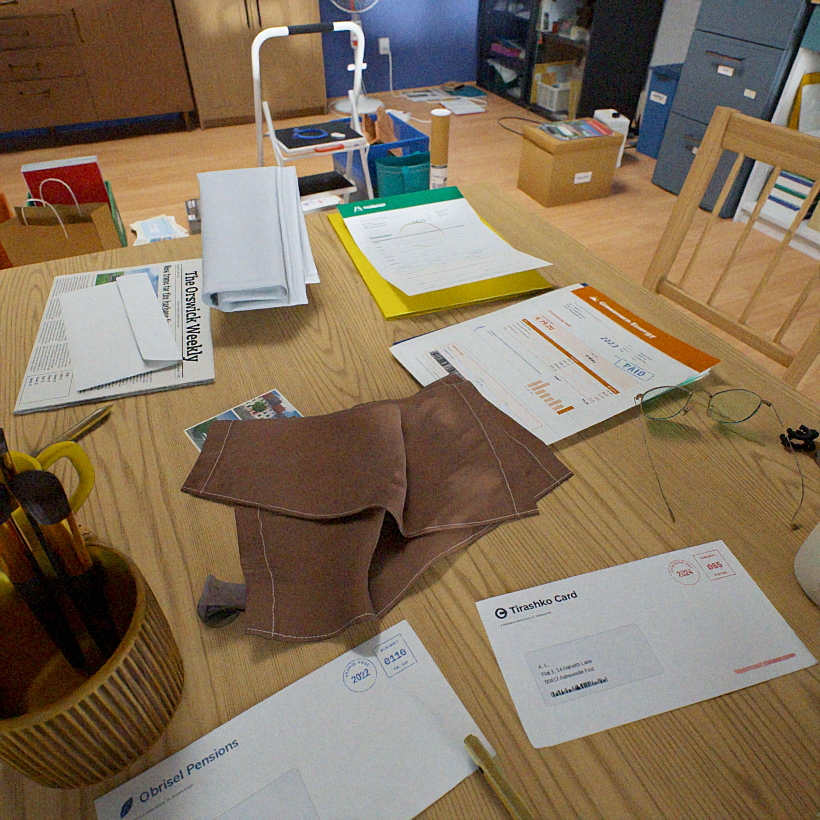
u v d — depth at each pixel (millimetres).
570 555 485
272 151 3330
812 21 2155
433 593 458
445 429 583
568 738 381
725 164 2608
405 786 360
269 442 567
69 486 535
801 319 2094
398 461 526
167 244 888
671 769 369
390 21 3959
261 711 391
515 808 341
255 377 654
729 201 2651
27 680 395
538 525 507
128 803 352
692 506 524
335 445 561
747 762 372
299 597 449
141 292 757
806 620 444
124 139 3461
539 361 666
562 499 529
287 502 517
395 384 647
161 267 824
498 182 3016
